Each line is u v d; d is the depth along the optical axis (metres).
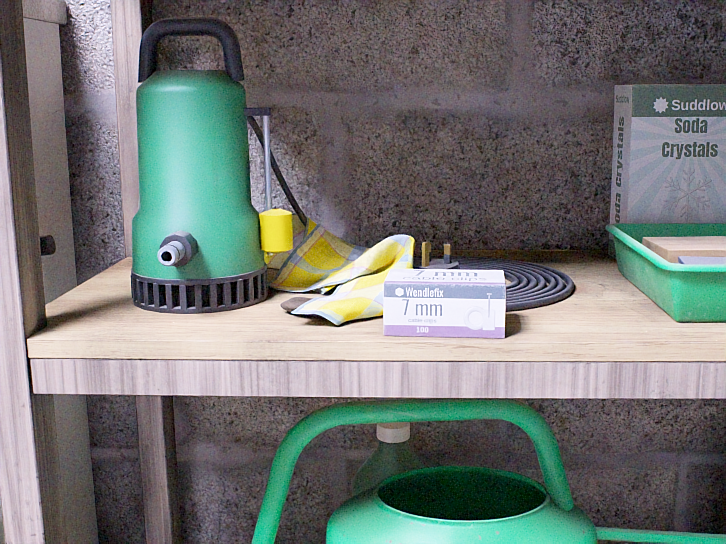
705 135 0.911
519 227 1.063
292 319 0.729
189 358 0.673
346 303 0.713
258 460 1.141
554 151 1.043
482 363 0.660
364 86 1.040
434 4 1.017
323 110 1.047
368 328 0.698
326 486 1.144
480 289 0.658
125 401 1.137
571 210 1.055
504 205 1.059
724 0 0.997
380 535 0.768
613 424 1.104
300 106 1.048
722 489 1.114
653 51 1.013
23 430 0.690
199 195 0.744
